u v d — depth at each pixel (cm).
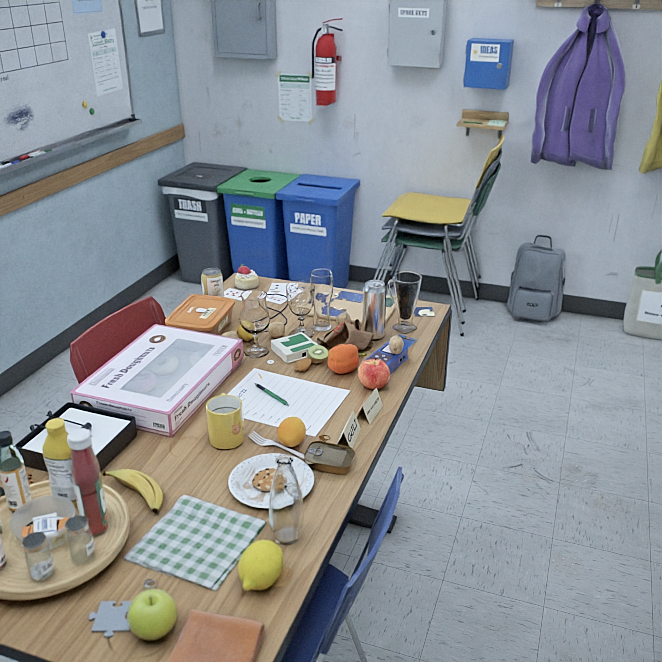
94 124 351.4
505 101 361.5
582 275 386.4
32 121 312.6
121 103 368.5
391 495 151.1
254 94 404.1
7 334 320.3
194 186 395.7
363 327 211.7
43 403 317.4
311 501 150.9
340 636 210.7
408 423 304.6
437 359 244.7
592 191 366.2
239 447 167.1
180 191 400.3
